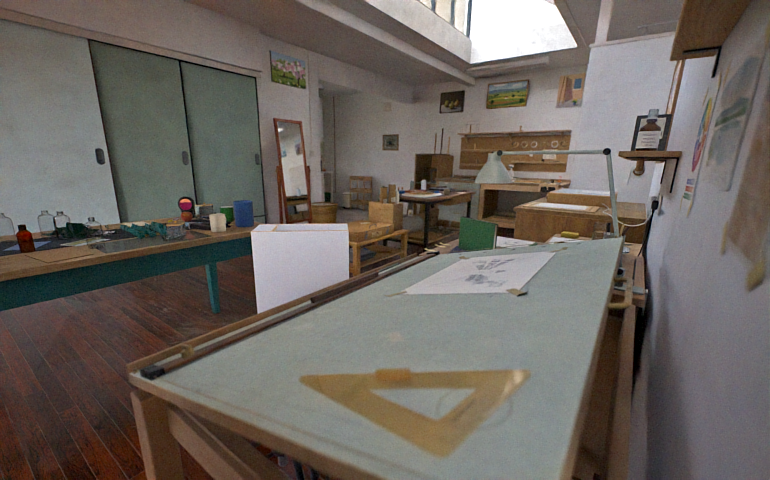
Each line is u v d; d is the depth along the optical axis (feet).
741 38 1.827
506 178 4.349
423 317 2.072
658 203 5.031
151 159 11.235
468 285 2.606
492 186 18.367
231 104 13.177
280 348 2.014
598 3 10.662
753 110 1.353
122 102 10.384
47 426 4.888
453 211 20.024
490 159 4.422
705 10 1.841
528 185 17.280
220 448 1.818
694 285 1.784
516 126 19.595
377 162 25.830
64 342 7.085
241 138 13.720
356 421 1.131
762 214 1.029
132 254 4.921
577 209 7.185
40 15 8.541
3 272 3.923
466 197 14.967
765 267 0.949
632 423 3.263
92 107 9.770
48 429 4.835
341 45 15.012
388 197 12.122
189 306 8.907
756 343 0.911
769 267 0.923
